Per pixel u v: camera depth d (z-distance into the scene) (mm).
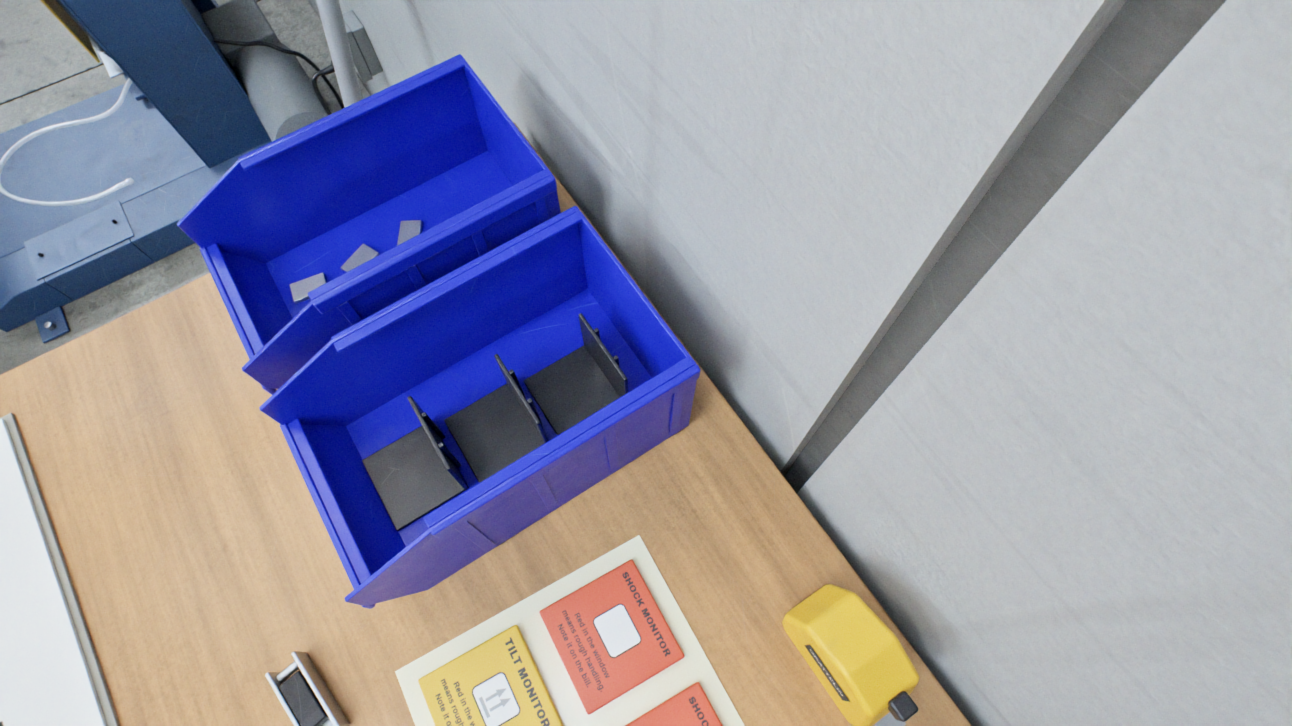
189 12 1360
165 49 1383
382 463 468
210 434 488
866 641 359
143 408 498
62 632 432
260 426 490
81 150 1671
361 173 524
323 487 423
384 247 543
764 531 450
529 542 452
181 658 429
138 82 1404
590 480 450
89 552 457
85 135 1690
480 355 503
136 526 463
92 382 508
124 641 434
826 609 379
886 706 354
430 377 497
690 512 457
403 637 430
